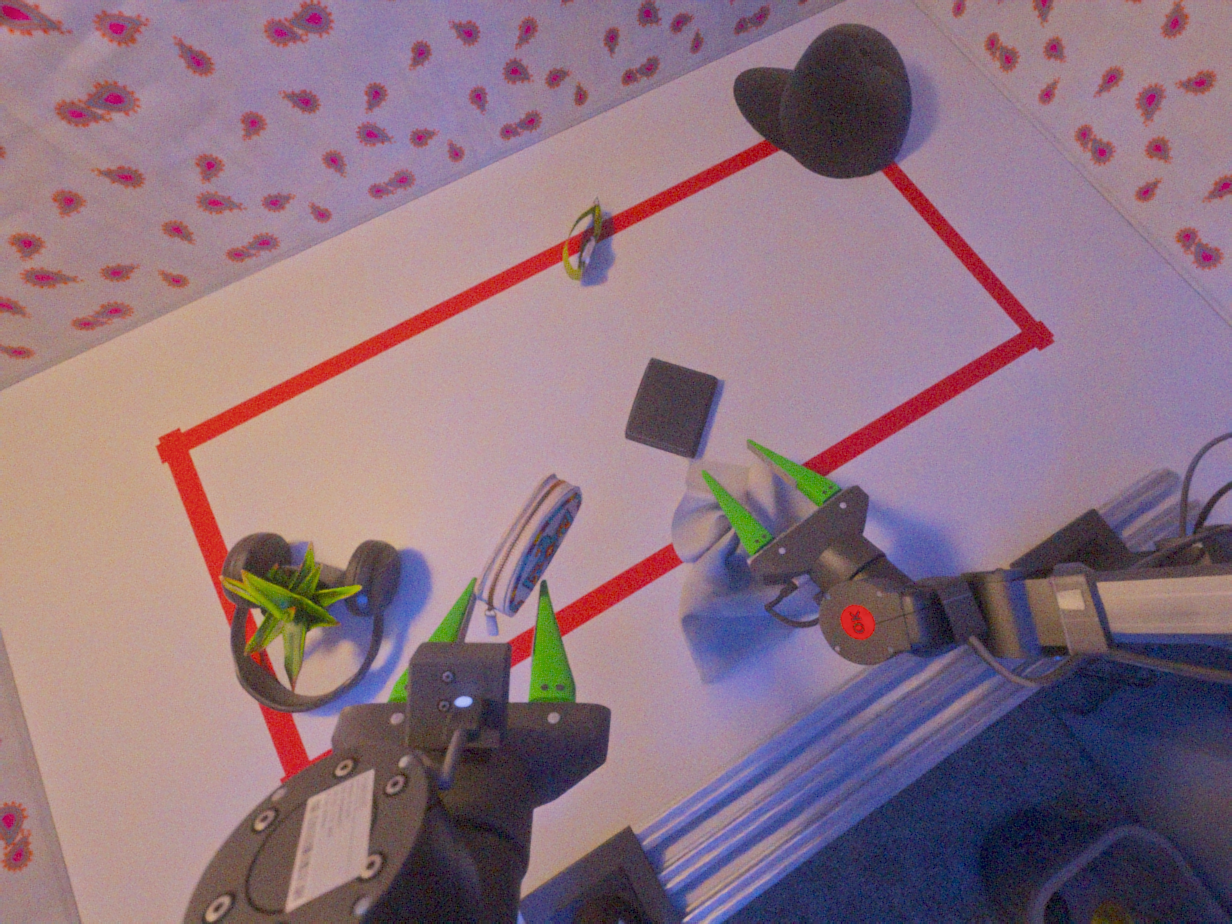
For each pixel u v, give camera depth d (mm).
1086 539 574
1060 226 709
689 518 597
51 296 576
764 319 670
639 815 525
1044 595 327
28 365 629
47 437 622
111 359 648
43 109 445
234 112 519
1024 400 644
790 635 571
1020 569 340
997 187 725
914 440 629
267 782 530
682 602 561
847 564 417
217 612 572
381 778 144
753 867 500
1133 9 605
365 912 113
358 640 566
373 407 635
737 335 663
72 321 611
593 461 619
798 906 1224
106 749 537
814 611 566
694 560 591
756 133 746
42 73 427
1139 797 1233
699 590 570
